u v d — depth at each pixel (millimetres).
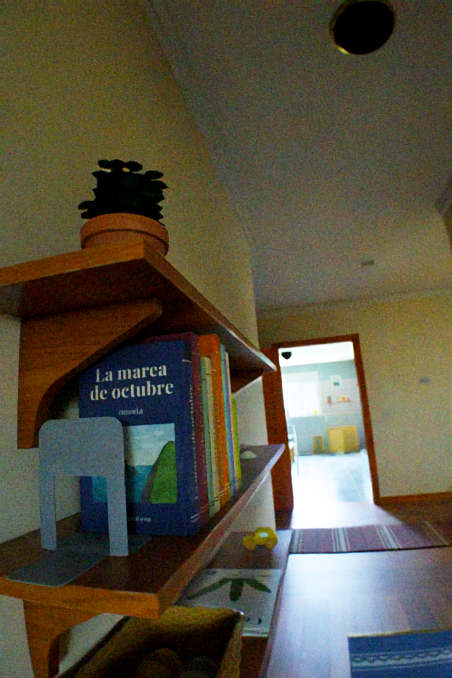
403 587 2167
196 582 859
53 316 433
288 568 2690
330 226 2707
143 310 405
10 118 452
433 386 4332
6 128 444
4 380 408
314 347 7164
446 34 1183
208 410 480
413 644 1551
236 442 616
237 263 2133
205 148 1650
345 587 2283
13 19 452
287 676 1462
